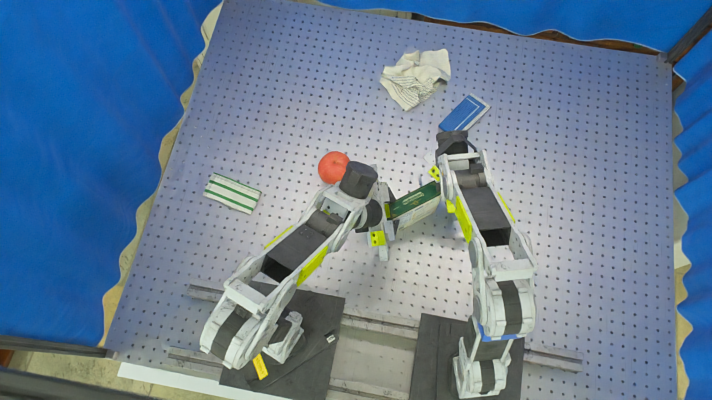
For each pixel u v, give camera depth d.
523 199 1.232
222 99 1.327
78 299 1.041
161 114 1.227
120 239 1.155
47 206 0.905
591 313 1.141
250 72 1.355
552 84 1.341
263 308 0.658
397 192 1.239
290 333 0.887
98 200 1.026
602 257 1.184
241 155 1.273
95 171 1.024
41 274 0.929
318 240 0.814
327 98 1.328
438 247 1.192
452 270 1.174
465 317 1.138
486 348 0.837
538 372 1.099
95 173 1.026
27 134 0.812
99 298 1.137
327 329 1.074
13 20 0.740
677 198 1.227
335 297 1.107
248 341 0.677
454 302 1.149
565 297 1.153
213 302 1.158
